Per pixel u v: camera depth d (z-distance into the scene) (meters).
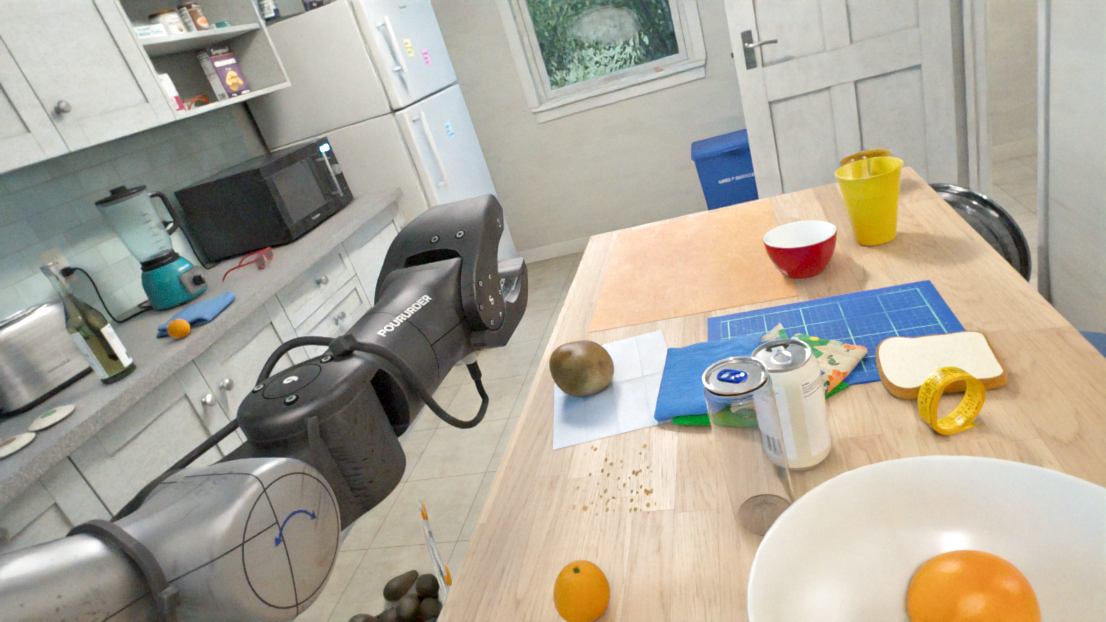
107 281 2.201
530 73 3.798
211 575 0.246
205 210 2.449
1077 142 1.782
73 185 2.149
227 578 0.250
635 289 1.169
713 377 0.572
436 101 3.156
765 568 0.471
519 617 0.603
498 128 3.968
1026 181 3.239
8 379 1.558
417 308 0.413
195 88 2.675
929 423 0.643
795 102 2.825
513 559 0.670
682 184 3.922
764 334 0.906
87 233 2.165
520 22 3.723
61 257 2.067
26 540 1.319
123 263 2.267
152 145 2.466
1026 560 0.477
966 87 2.656
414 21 3.081
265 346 2.029
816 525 0.510
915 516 0.517
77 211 2.146
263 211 2.406
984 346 0.725
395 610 1.761
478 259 0.454
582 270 1.330
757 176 2.999
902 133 2.774
